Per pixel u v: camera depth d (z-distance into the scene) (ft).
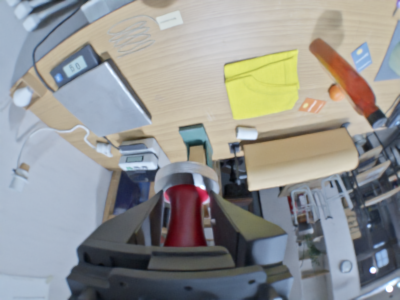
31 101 1.214
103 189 2.383
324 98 1.351
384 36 0.753
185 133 1.655
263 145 1.741
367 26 0.738
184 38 0.950
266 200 9.518
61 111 1.392
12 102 1.108
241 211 0.288
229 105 1.445
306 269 8.826
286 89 1.221
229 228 0.252
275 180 1.567
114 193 2.464
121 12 0.772
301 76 1.171
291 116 1.567
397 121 1.410
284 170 1.544
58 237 1.378
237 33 0.925
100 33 0.856
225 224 0.275
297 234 10.585
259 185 1.609
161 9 0.790
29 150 1.288
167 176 0.403
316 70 1.112
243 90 1.240
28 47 1.248
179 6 0.783
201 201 0.415
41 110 1.346
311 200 5.568
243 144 1.969
